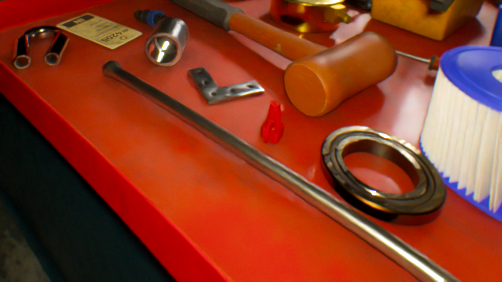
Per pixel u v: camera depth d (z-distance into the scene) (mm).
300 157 326
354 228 257
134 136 339
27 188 487
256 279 238
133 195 247
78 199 383
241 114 371
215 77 426
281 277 240
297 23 535
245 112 374
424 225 279
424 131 341
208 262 206
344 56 377
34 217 492
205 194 288
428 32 534
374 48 400
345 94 364
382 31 553
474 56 329
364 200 275
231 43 499
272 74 437
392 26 570
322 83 346
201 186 294
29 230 511
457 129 301
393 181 310
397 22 560
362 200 275
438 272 235
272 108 333
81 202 379
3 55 452
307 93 362
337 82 352
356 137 331
